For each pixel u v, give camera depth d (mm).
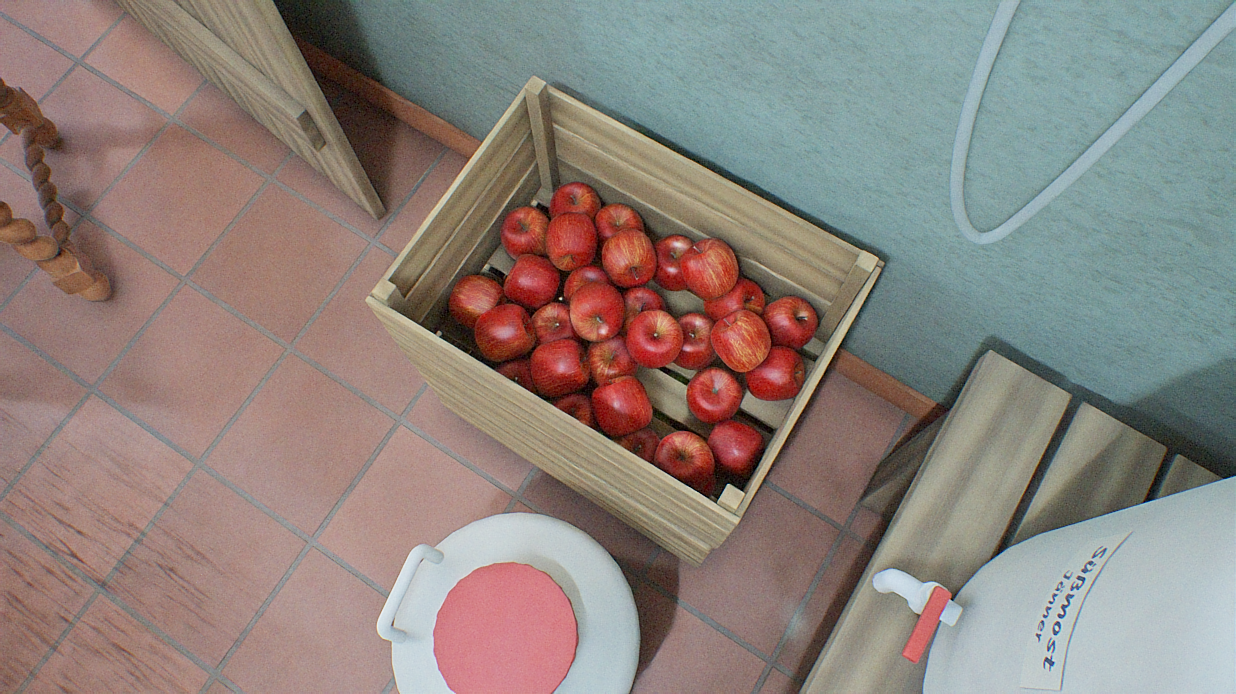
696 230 1300
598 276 1291
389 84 1679
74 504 1539
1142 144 808
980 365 1061
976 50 825
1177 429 1161
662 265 1295
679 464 1145
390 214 1705
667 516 1223
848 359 1527
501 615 1060
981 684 782
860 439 1562
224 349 1624
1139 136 802
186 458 1562
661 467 1146
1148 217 878
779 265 1242
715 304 1278
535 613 1060
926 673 931
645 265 1266
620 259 1255
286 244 1688
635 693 1436
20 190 1728
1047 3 741
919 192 1049
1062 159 878
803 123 1064
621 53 1156
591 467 1224
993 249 1061
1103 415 1039
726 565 1497
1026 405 1044
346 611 1480
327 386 1600
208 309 1648
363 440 1569
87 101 1789
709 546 1262
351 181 1568
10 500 1542
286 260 1677
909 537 998
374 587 1491
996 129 894
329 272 1669
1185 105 749
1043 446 1029
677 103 1181
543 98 1179
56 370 1614
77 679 1450
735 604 1478
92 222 1706
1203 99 734
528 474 1548
